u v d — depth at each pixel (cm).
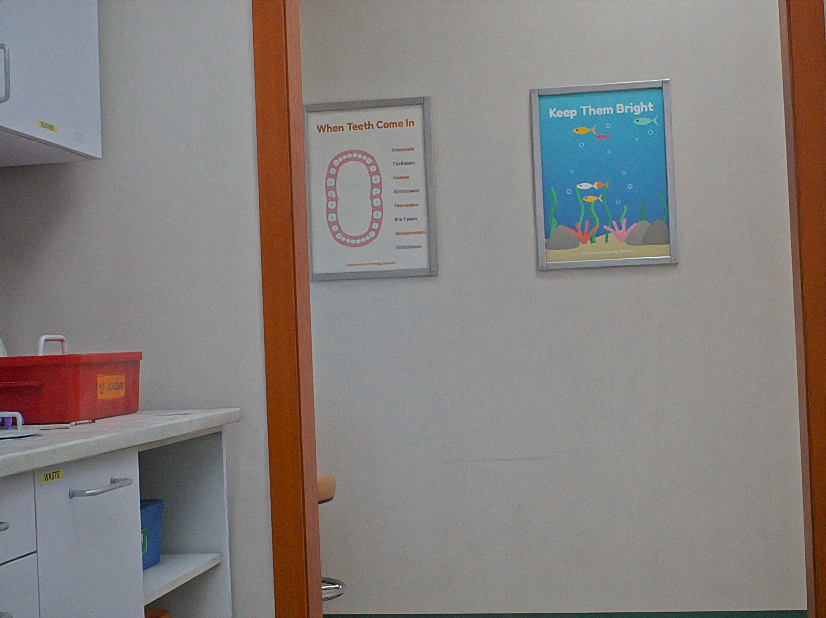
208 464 274.3
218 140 284.4
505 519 424.6
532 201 425.0
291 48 285.7
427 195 429.5
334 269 435.1
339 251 434.9
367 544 432.1
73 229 289.6
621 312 419.6
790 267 411.1
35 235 291.1
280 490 279.1
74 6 269.6
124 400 262.3
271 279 280.2
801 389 269.0
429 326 429.9
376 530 431.6
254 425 281.9
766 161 412.9
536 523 422.9
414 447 430.0
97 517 202.7
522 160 425.8
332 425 434.7
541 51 425.3
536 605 422.5
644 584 416.9
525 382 424.3
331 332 435.3
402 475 430.5
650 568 416.7
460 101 429.5
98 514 203.1
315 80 437.7
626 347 419.2
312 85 437.9
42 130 252.0
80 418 239.9
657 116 418.3
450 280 429.0
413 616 428.8
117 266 287.7
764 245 412.5
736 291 413.7
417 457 429.8
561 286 422.9
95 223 288.8
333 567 433.8
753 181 413.4
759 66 413.7
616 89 419.8
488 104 427.9
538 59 425.4
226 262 283.6
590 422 420.6
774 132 412.6
